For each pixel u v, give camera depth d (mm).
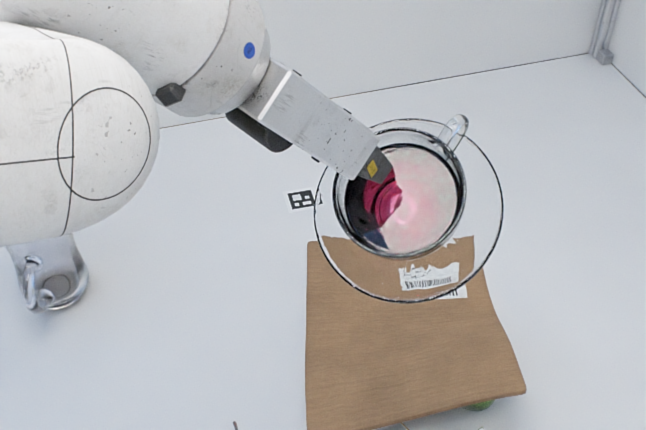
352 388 796
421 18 1169
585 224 1016
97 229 1016
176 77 390
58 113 281
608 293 932
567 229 1009
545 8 1220
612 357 866
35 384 847
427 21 1175
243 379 849
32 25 348
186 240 1000
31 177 279
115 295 936
